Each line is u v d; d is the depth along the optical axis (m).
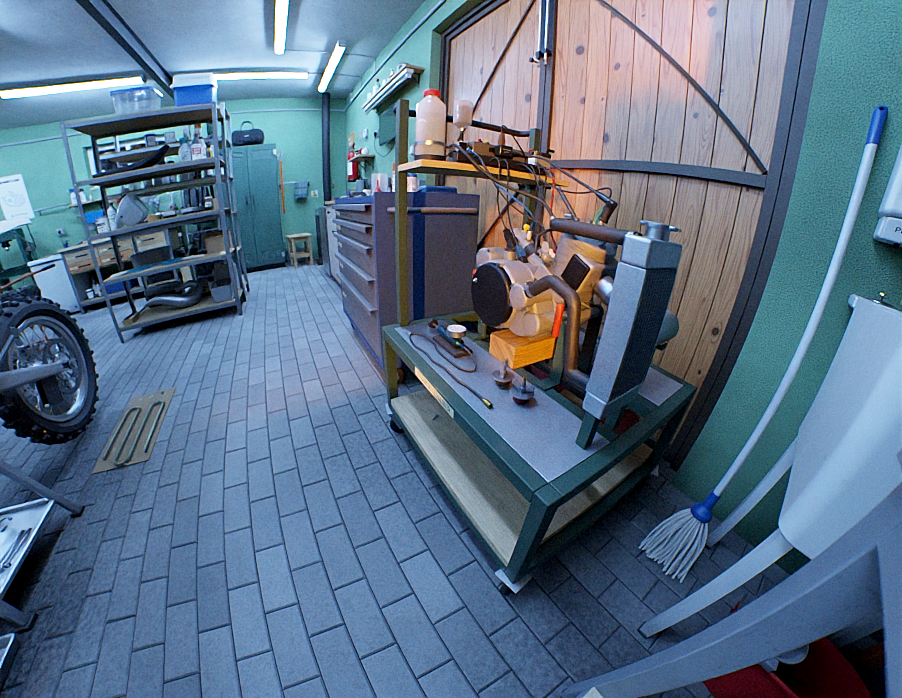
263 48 1.840
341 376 1.573
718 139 0.661
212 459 0.972
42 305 0.660
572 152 1.167
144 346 1.744
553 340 0.837
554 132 1.208
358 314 1.630
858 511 0.188
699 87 0.627
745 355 0.698
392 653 0.524
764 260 0.640
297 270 3.814
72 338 0.847
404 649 0.535
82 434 0.902
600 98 0.954
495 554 0.636
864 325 0.275
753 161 0.598
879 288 0.358
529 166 0.807
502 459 0.522
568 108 1.097
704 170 0.726
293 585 0.639
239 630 0.494
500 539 0.647
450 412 0.666
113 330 1.993
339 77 2.846
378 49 2.244
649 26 0.661
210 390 1.361
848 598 0.087
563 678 0.471
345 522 0.843
